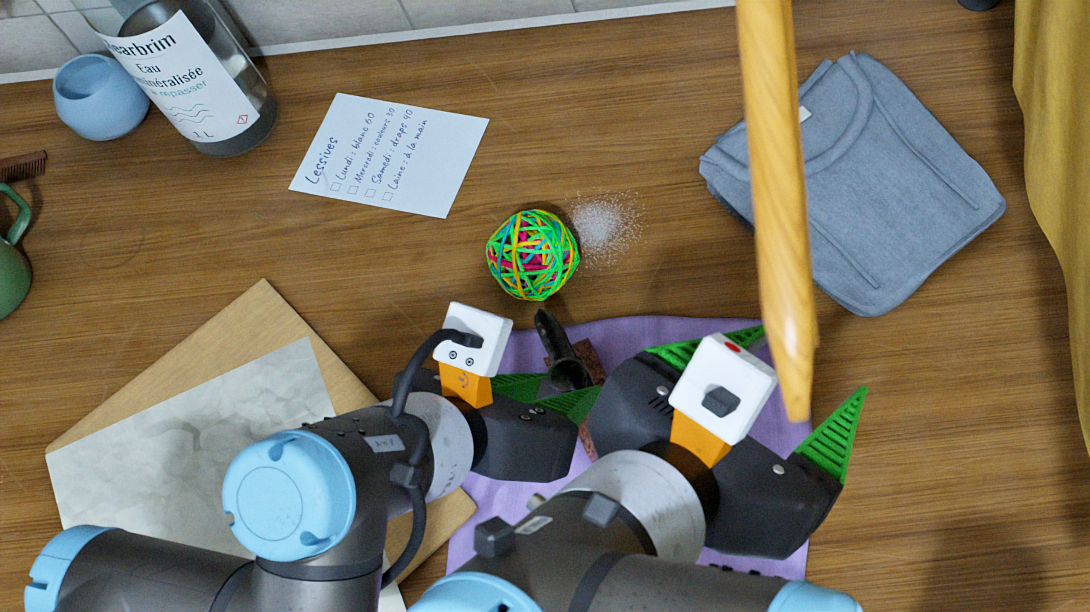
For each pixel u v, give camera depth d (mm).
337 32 1290
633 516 576
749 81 342
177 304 1176
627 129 1239
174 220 1217
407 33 1298
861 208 1176
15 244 1187
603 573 516
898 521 1055
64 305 1181
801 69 1261
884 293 1136
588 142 1234
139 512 1083
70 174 1245
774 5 346
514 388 949
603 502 561
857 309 1139
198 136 1213
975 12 1282
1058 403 1094
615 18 1300
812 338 336
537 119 1249
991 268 1154
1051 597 1022
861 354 1123
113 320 1172
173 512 1080
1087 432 786
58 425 1128
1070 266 799
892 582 1033
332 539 704
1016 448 1078
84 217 1223
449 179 1222
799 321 331
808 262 341
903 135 1206
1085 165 665
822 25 1284
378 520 731
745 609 493
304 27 1280
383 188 1221
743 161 1202
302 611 714
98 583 734
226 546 1065
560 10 1292
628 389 667
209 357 1146
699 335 1136
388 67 1285
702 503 629
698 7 1299
